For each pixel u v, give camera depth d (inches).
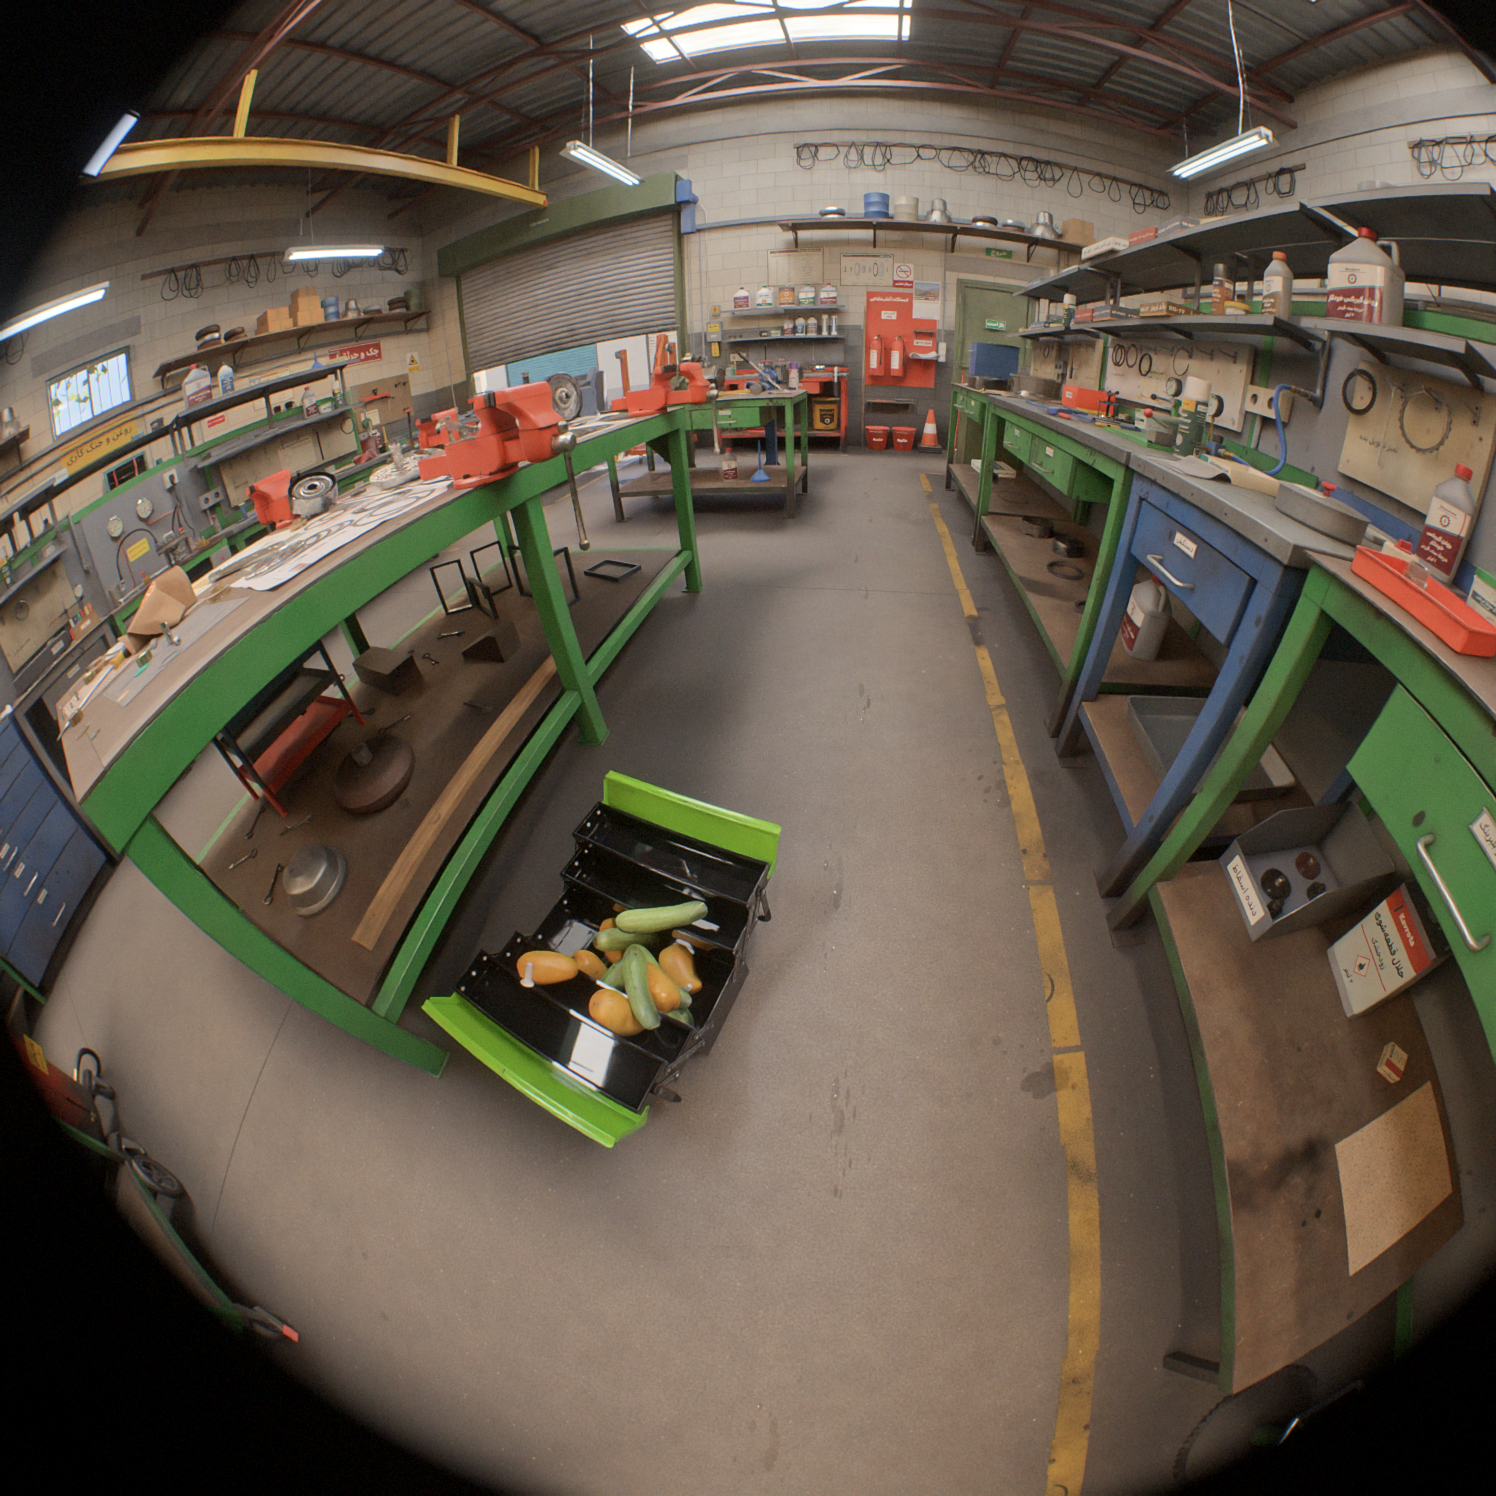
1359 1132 10.02
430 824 33.36
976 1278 14.21
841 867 43.27
